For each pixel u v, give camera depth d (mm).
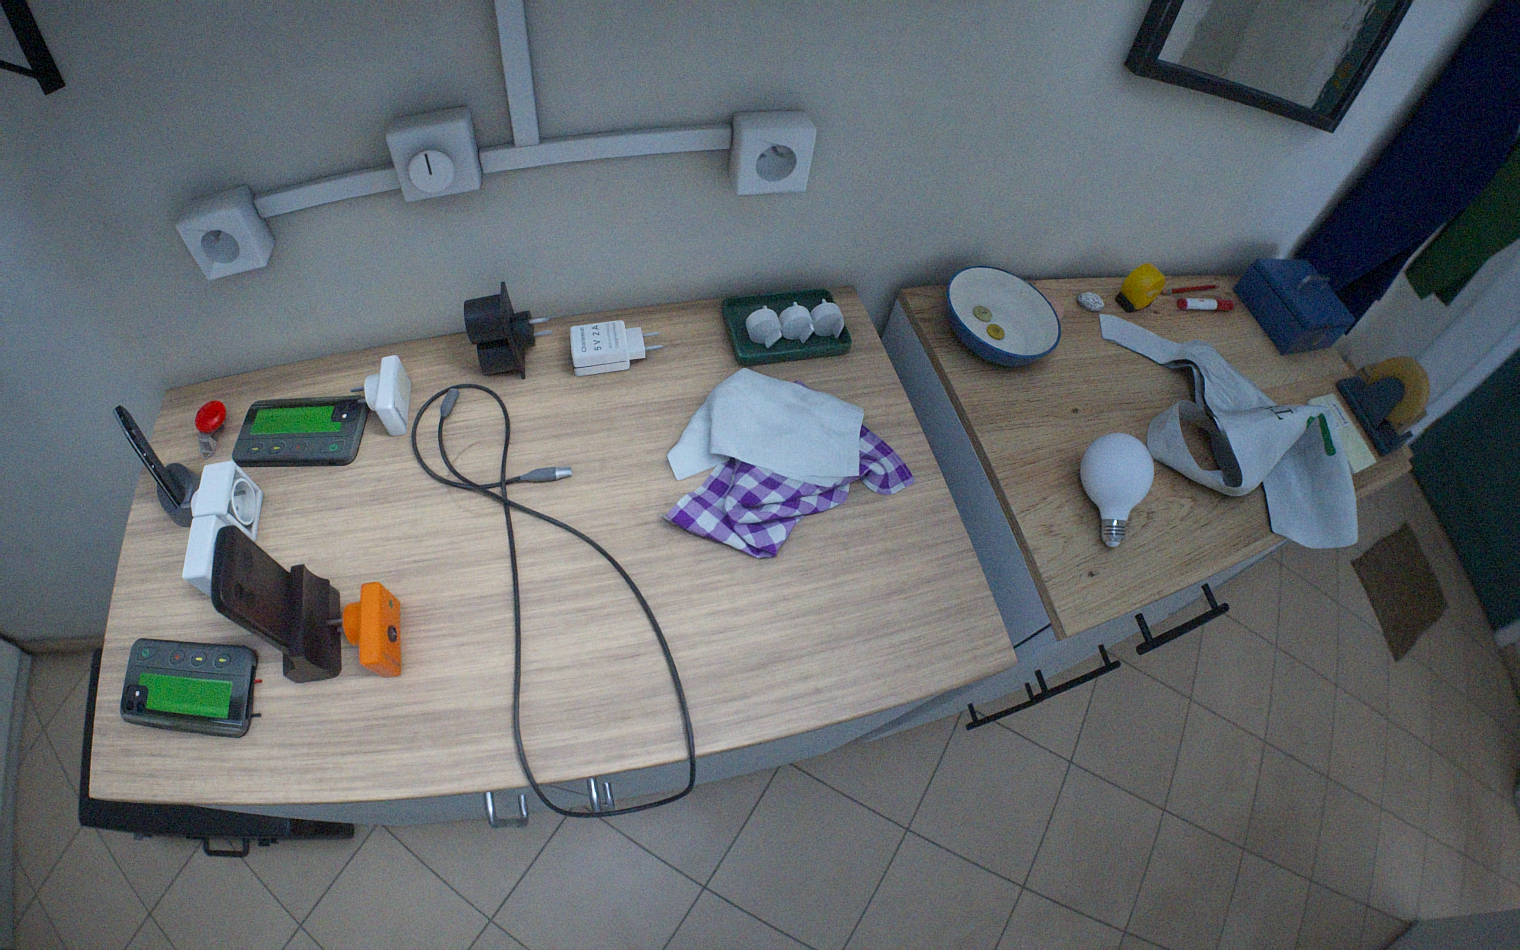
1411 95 587
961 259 752
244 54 346
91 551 778
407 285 585
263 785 379
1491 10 414
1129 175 676
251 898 877
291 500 523
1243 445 575
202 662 412
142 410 588
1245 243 845
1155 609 649
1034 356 647
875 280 752
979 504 649
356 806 535
